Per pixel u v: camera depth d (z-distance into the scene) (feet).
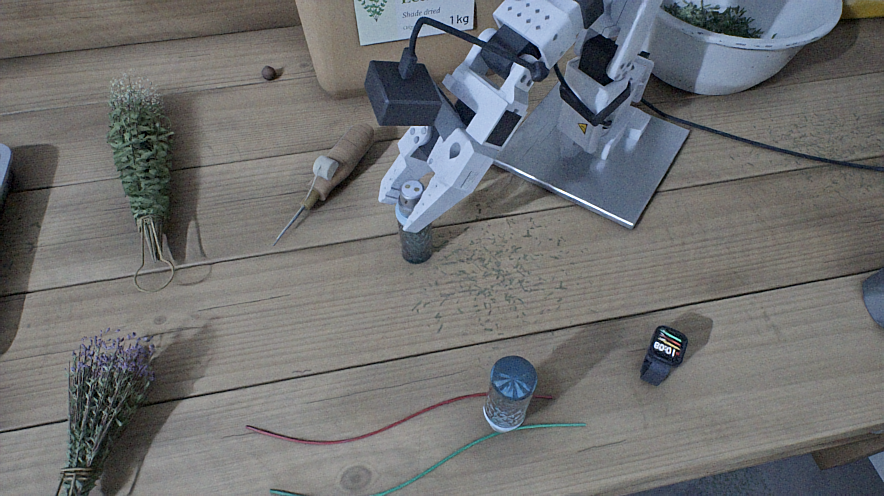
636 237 1.748
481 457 1.354
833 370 1.486
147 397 1.443
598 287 1.640
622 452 1.361
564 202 1.831
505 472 1.334
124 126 1.847
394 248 1.723
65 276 1.660
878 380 1.470
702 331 1.554
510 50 1.249
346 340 1.539
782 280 1.654
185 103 2.122
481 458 1.353
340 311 1.592
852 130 2.033
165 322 1.572
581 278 1.658
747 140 1.977
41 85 2.182
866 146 1.984
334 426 1.398
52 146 1.985
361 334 1.550
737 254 1.710
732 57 1.896
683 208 1.817
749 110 2.097
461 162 1.302
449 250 1.718
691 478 3.298
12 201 1.832
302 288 1.638
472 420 1.407
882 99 2.135
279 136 2.016
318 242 1.735
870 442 3.522
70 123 2.056
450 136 1.323
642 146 1.940
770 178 1.895
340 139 1.862
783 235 1.753
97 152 1.968
